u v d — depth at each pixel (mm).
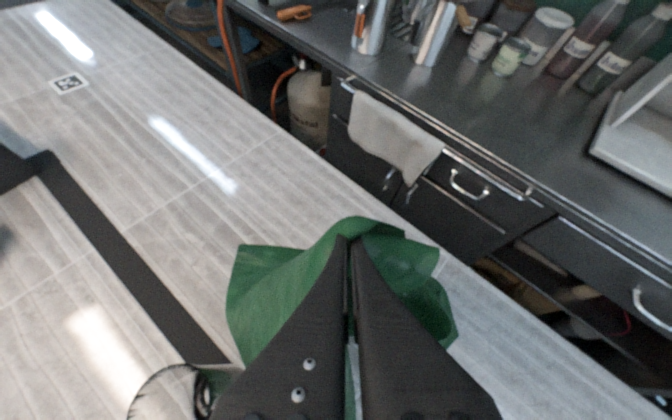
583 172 620
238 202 461
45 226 402
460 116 678
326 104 1313
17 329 331
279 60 2061
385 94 709
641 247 529
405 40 844
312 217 462
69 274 371
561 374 376
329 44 787
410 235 466
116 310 354
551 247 660
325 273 86
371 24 706
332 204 481
